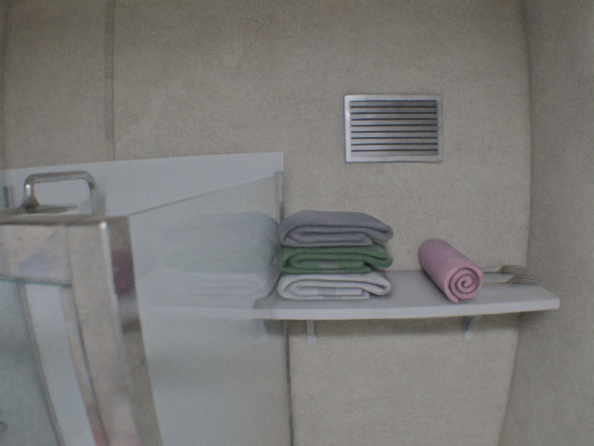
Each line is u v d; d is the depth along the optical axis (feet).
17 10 3.167
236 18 3.034
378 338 3.294
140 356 0.721
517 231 3.074
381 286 2.640
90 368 0.668
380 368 3.330
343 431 3.449
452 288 2.349
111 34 3.122
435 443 3.397
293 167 3.161
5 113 3.316
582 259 2.252
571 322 2.342
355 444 3.460
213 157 3.190
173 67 3.130
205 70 3.113
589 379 2.044
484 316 3.193
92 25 3.133
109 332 0.652
